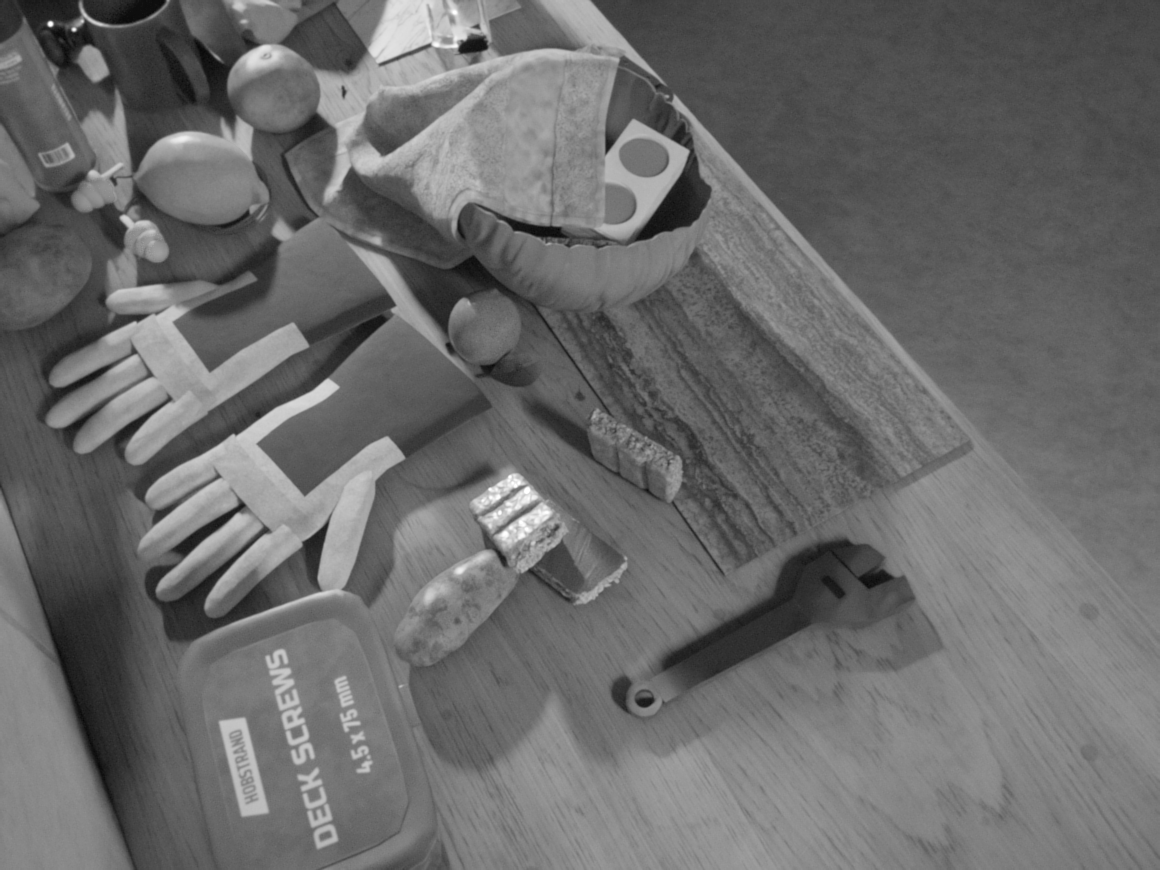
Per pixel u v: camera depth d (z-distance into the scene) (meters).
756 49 2.408
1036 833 0.711
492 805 0.730
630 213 0.873
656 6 2.489
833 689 0.762
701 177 0.908
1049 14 2.437
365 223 0.981
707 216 0.867
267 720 0.657
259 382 0.905
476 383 0.898
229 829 0.626
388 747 0.646
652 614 0.794
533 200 0.857
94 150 1.040
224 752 0.648
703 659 0.765
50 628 0.807
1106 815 0.715
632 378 0.893
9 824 0.554
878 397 0.877
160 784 0.743
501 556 0.789
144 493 0.856
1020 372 1.967
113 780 0.745
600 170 0.869
